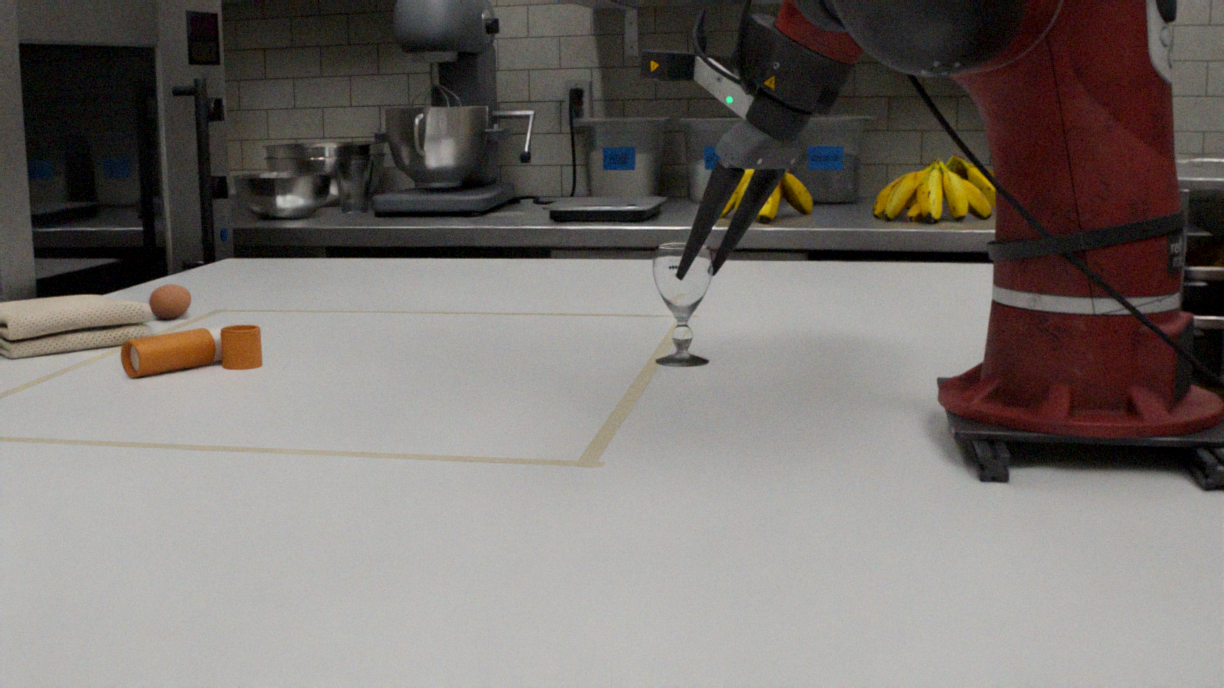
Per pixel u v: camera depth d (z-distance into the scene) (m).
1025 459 1.023
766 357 1.438
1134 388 0.991
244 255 3.678
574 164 3.246
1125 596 0.742
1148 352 0.986
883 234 2.509
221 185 2.608
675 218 2.788
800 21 1.235
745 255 2.609
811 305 1.768
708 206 1.321
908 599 0.753
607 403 1.249
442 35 2.872
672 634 0.718
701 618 0.738
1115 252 0.978
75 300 1.677
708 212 1.323
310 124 3.563
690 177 3.129
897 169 3.173
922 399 1.228
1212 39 2.916
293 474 1.046
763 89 1.296
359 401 1.287
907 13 0.862
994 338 1.057
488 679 0.670
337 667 0.690
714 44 3.233
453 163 2.945
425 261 2.338
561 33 3.330
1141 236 0.974
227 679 0.678
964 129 3.111
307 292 2.012
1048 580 0.772
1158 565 0.788
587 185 3.391
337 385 1.361
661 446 1.094
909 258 2.617
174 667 0.694
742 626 0.725
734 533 0.876
